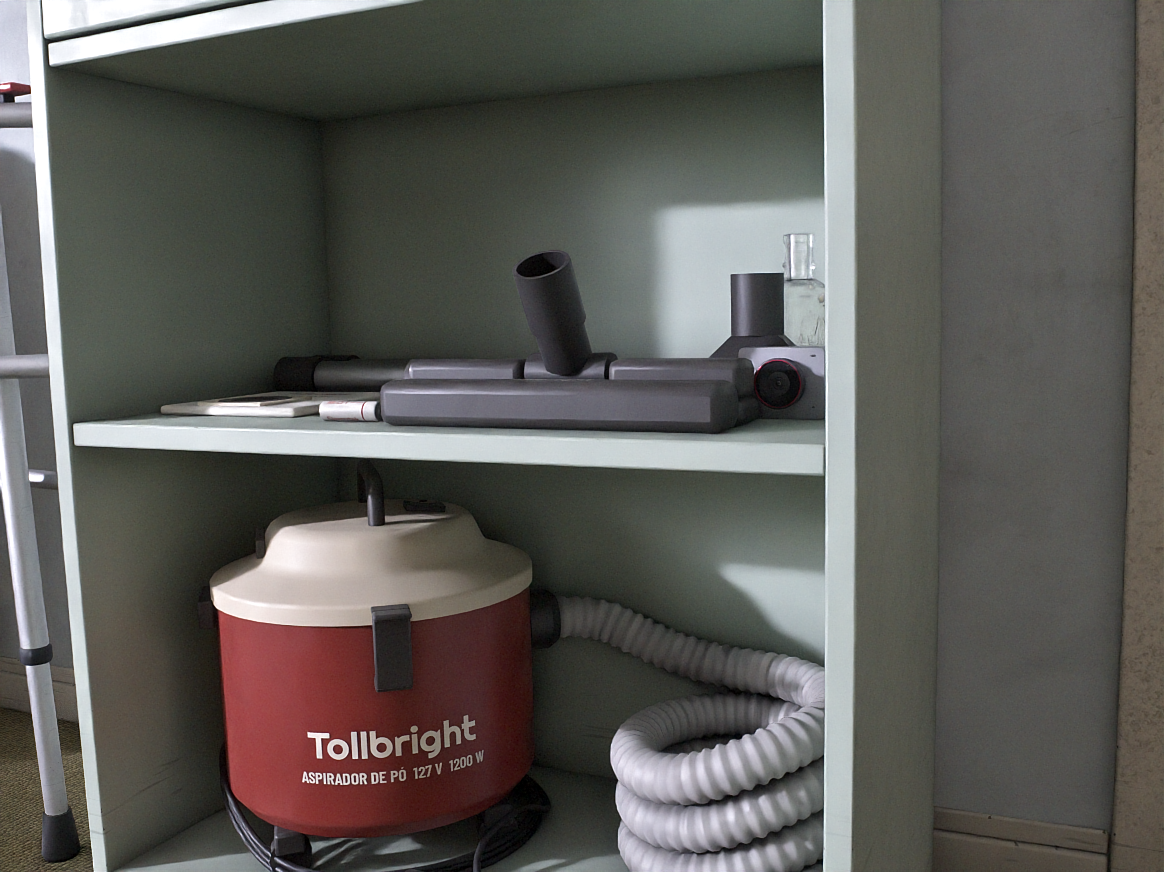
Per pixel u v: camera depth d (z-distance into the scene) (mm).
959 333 927
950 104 909
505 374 784
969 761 963
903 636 780
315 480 1153
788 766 810
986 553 938
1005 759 950
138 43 803
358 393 1001
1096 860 916
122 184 914
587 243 1035
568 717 1101
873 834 699
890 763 748
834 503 625
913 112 766
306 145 1125
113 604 918
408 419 777
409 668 846
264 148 1069
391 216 1121
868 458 645
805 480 974
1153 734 886
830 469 623
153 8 787
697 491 1018
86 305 885
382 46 821
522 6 722
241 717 903
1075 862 923
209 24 774
